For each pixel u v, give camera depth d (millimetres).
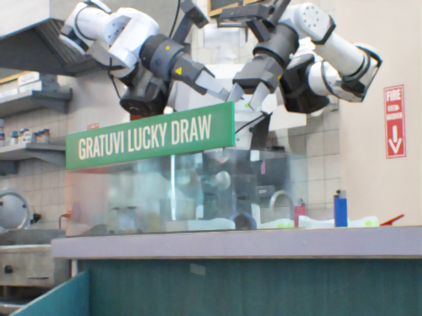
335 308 1204
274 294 1294
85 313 1657
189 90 2314
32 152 5398
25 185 5930
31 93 5355
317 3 3979
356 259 1180
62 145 5463
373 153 3691
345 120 3817
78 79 5484
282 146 4064
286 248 1207
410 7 3588
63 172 5571
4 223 5313
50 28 5265
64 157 5544
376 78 3700
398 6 3634
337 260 1206
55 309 1616
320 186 3907
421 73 3529
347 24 3837
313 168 3945
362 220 1817
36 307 1591
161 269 1503
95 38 2100
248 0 4286
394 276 1132
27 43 5321
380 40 3695
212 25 2374
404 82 3589
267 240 1236
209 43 2367
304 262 1252
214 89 1882
